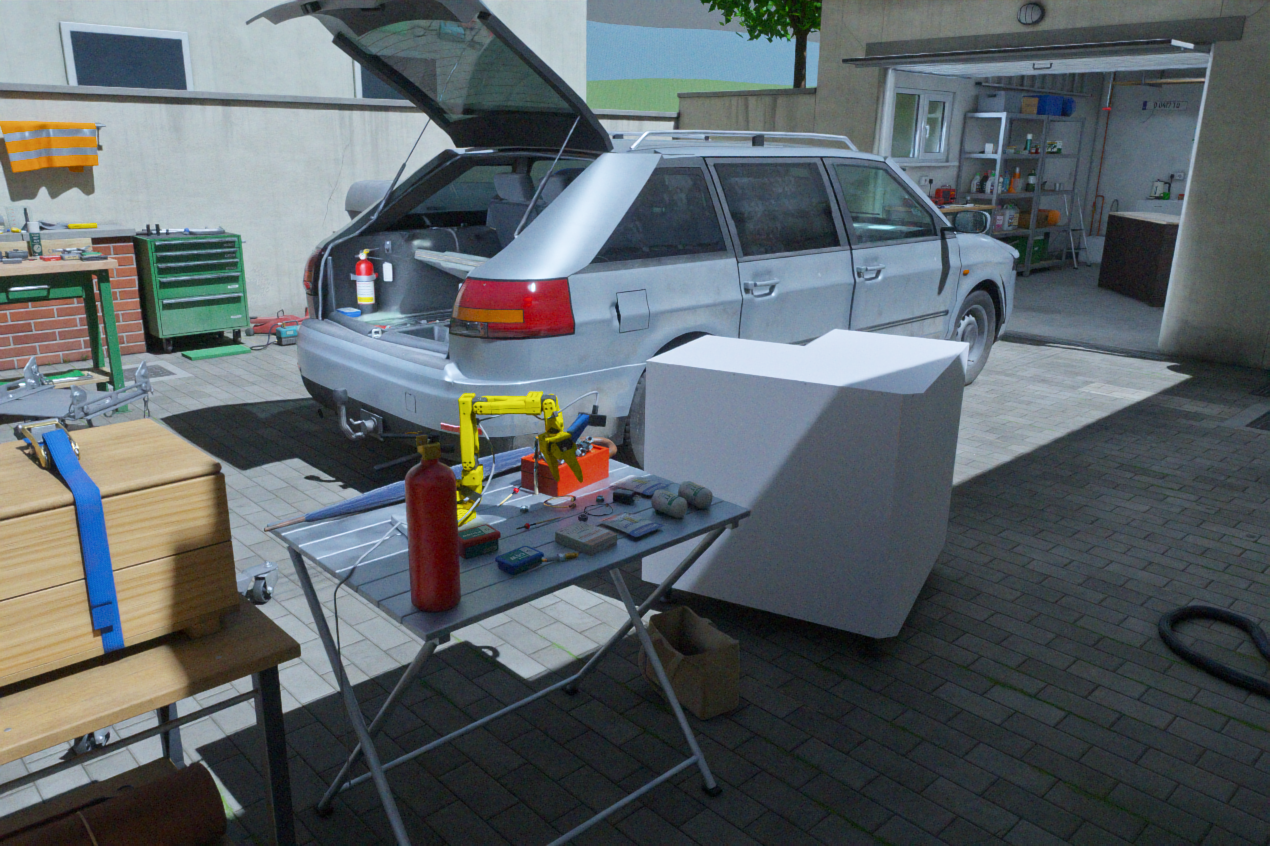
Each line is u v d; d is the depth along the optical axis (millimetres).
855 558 2662
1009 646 2857
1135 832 2087
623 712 2499
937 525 3109
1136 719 2499
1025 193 10575
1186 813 2149
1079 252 12547
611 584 3220
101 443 1388
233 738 2367
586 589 3181
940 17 7723
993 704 2559
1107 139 12495
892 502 2571
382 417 3887
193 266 6436
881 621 2675
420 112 7941
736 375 2695
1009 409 5441
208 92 6744
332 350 4110
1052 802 2179
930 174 9997
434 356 3666
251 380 5840
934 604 3112
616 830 2070
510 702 2536
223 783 2202
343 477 4196
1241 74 6303
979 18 7495
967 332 5816
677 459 2856
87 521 1200
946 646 2852
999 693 2611
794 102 8897
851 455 2592
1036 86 11062
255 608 1434
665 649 2601
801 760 2314
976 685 2648
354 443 4665
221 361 6321
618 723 2451
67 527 1194
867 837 2060
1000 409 5438
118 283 6323
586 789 2200
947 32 7704
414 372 3644
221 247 6536
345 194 7646
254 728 2408
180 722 1275
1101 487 4210
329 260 4334
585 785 2213
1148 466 4498
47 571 1190
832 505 2655
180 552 1301
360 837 2038
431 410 3602
